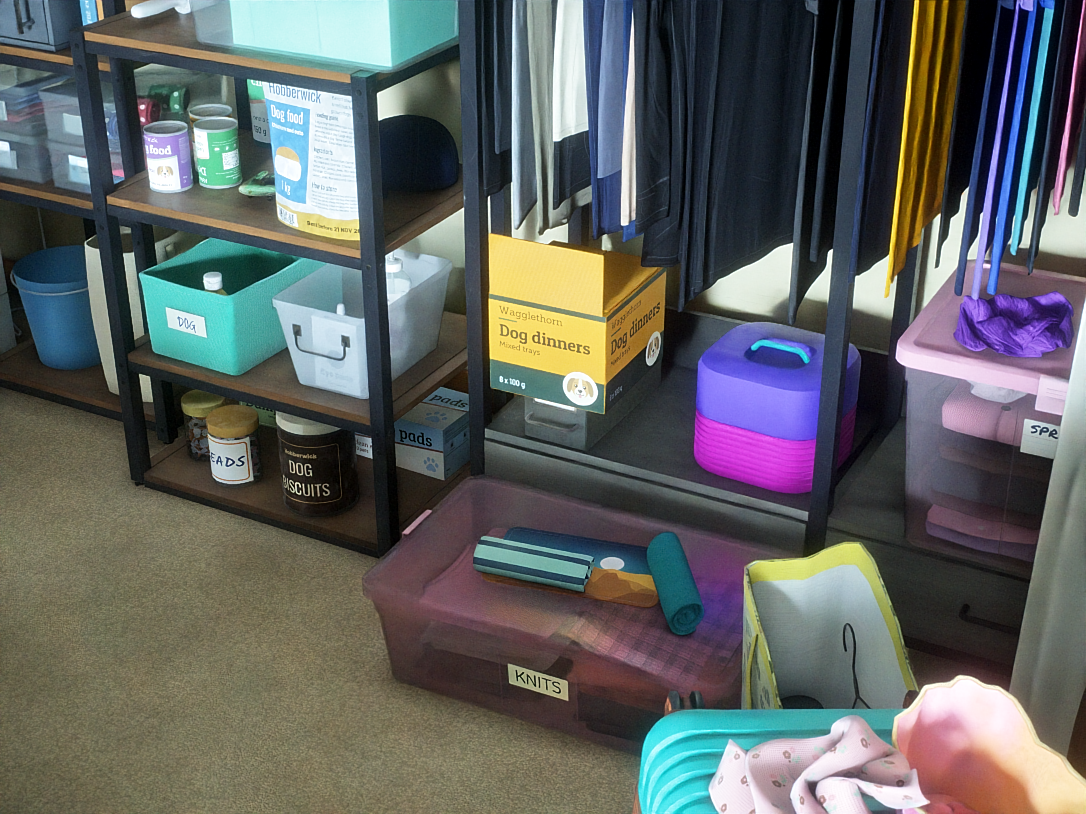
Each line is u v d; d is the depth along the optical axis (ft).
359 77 8.133
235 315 9.357
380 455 9.143
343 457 9.614
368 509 9.820
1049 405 7.299
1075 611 7.286
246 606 9.086
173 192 9.387
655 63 7.686
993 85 7.430
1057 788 4.024
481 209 8.623
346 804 7.646
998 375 7.372
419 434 10.067
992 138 7.796
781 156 8.287
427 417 10.101
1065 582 7.412
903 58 7.485
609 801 7.663
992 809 4.333
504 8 8.106
